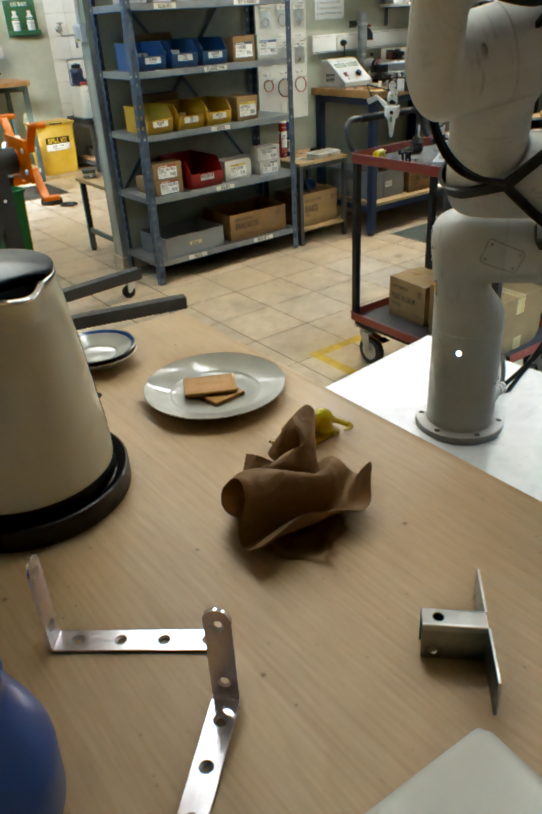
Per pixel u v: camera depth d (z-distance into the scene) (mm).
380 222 4750
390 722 427
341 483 624
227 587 536
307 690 450
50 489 580
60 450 575
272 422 748
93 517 605
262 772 403
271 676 461
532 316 2480
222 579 543
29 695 382
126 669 473
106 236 4283
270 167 4050
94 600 531
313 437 600
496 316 902
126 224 3998
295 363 2915
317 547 570
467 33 581
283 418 754
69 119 6869
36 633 505
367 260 4049
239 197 4420
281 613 509
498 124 698
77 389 584
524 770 337
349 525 592
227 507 589
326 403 778
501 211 785
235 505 585
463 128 719
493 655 431
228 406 776
